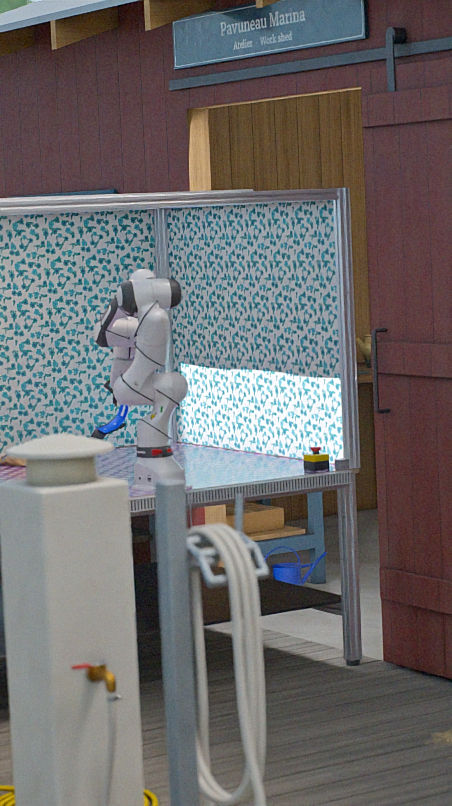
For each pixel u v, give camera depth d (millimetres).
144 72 8309
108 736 4744
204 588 7511
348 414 7083
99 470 7373
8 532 4854
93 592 4780
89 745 4796
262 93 7579
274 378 7533
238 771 5877
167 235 8106
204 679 4583
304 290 7314
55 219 7878
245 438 7741
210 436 7959
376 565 9170
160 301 6718
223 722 6454
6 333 7791
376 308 6998
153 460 6789
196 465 7394
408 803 5484
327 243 7166
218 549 4352
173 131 8153
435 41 6651
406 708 6528
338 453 7220
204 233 7866
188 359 8052
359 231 10750
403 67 6751
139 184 8422
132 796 4867
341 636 7678
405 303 6855
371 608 8189
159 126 8243
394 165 6840
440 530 6798
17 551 4821
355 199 10725
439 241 6668
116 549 4807
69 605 4747
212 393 7918
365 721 6386
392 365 6918
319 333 7257
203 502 6745
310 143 10551
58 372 7920
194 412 8047
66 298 7922
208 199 6740
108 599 4803
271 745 6149
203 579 7698
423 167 6706
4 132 9456
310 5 7234
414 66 6700
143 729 6410
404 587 6969
